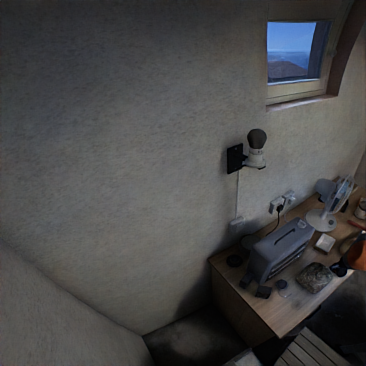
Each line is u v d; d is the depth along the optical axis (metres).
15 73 0.324
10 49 0.301
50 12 0.299
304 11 0.600
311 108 0.824
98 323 0.834
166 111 0.537
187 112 0.567
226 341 1.340
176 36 0.425
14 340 0.348
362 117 1.174
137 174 0.606
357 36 0.707
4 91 0.331
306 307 0.770
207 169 0.726
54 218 0.551
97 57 0.382
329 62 0.812
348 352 1.070
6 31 0.288
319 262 0.941
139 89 0.470
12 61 0.312
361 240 0.645
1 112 0.349
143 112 0.510
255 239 1.096
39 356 0.383
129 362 0.845
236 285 0.939
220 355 1.258
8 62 0.310
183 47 0.450
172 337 1.424
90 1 0.314
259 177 0.903
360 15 0.680
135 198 0.651
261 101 0.666
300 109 0.789
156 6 0.365
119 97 0.460
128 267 0.829
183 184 0.712
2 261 0.442
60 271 0.668
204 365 1.215
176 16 0.394
